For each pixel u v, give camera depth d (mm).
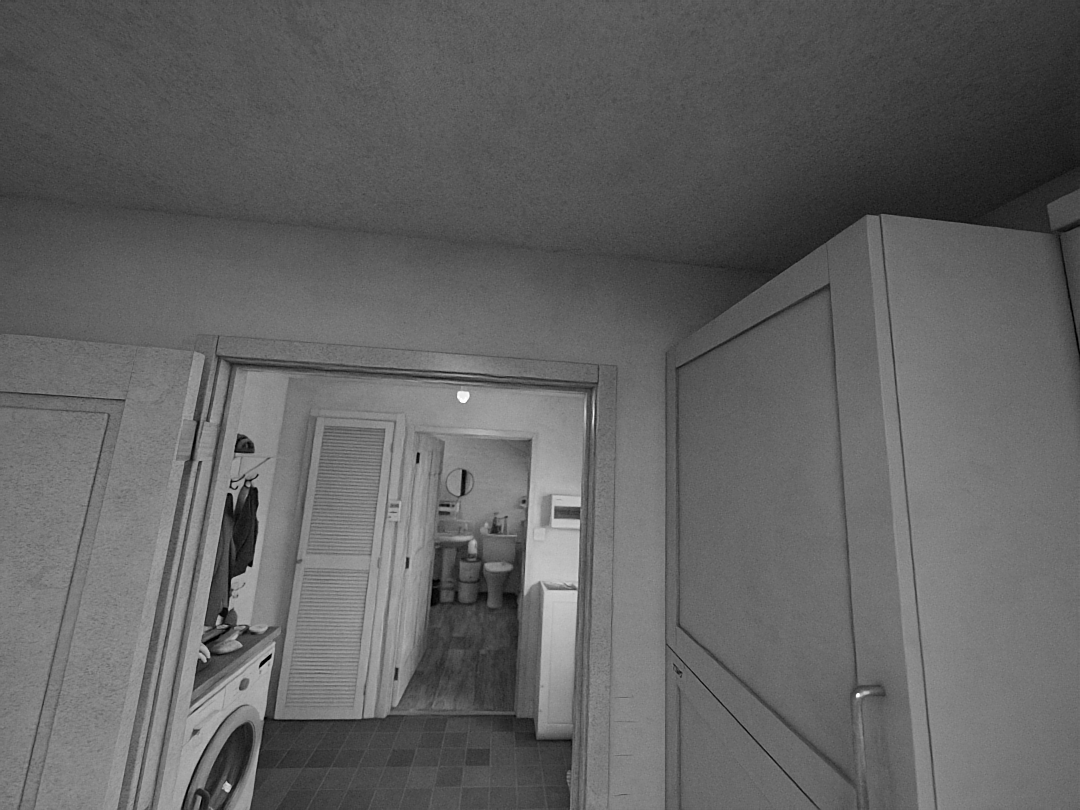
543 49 560
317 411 3059
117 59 608
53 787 725
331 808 2052
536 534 3063
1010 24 500
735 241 992
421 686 3202
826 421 528
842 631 483
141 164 832
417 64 591
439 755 2462
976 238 487
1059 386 465
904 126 650
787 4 492
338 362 966
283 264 1006
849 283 497
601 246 1046
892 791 404
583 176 799
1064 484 446
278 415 2982
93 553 788
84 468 810
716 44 542
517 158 761
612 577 949
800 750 525
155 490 823
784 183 789
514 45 557
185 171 846
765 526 634
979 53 536
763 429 655
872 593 440
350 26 543
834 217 883
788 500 588
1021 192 780
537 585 3028
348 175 832
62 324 934
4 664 742
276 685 2749
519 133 704
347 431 3037
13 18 556
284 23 544
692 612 846
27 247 954
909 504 425
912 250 476
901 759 398
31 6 540
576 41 547
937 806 379
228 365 981
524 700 2882
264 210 968
